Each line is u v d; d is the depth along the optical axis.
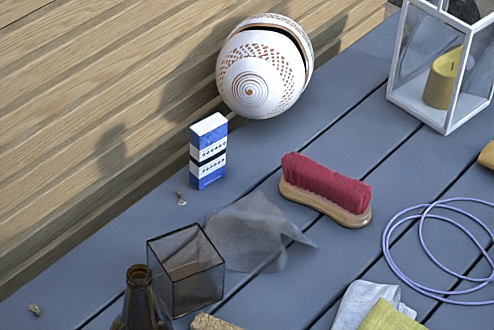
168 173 1.598
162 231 1.330
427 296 1.267
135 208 1.360
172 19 1.396
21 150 1.263
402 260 1.313
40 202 1.353
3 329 1.189
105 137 1.404
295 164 1.367
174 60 1.450
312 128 1.513
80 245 1.302
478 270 1.307
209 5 1.455
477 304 1.258
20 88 1.204
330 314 1.237
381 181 1.430
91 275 1.263
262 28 1.570
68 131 1.325
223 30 1.519
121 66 1.353
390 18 1.760
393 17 1.763
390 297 1.238
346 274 1.289
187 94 1.537
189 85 1.518
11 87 1.189
